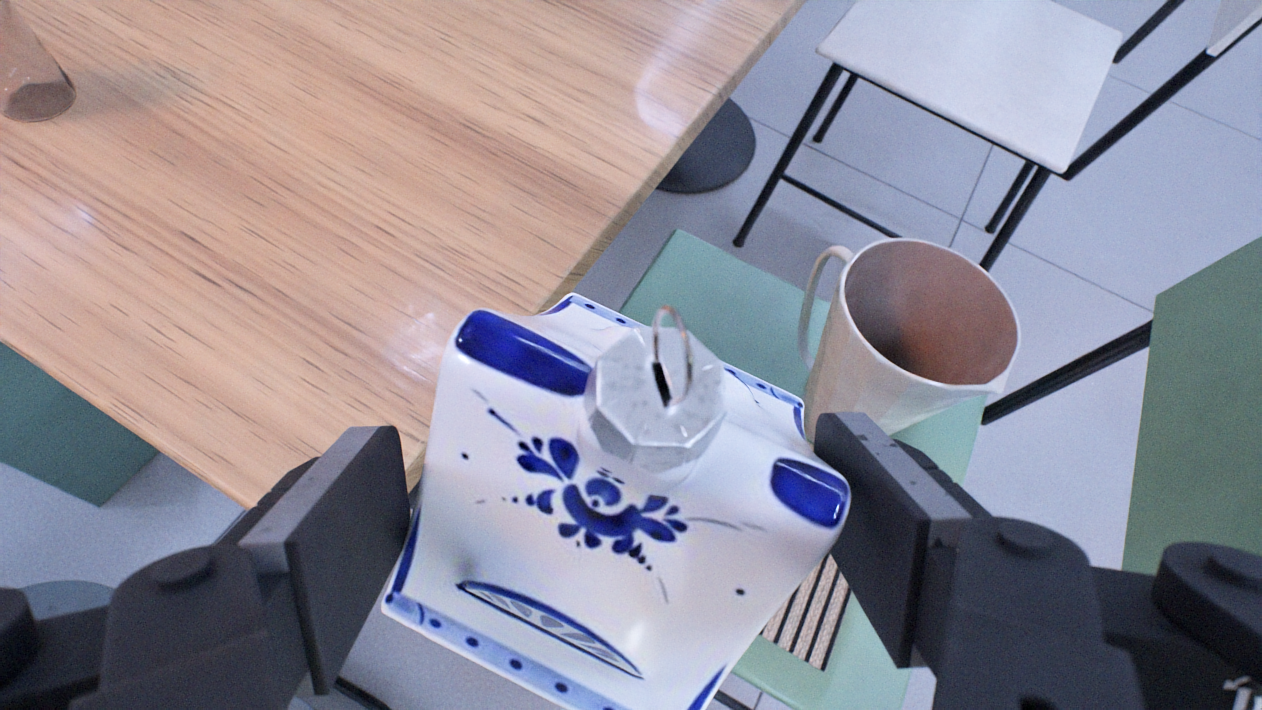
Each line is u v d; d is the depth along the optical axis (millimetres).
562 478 91
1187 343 464
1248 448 373
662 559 93
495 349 86
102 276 316
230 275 324
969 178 1520
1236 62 1894
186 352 302
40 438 814
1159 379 470
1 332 297
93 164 348
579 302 140
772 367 670
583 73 428
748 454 84
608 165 390
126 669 53
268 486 277
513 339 87
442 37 430
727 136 1467
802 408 136
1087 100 956
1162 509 405
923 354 570
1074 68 992
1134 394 1270
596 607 97
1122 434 1222
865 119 1581
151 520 956
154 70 386
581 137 399
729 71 447
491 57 426
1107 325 1348
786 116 1553
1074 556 67
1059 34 1033
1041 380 619
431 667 904
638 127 409
